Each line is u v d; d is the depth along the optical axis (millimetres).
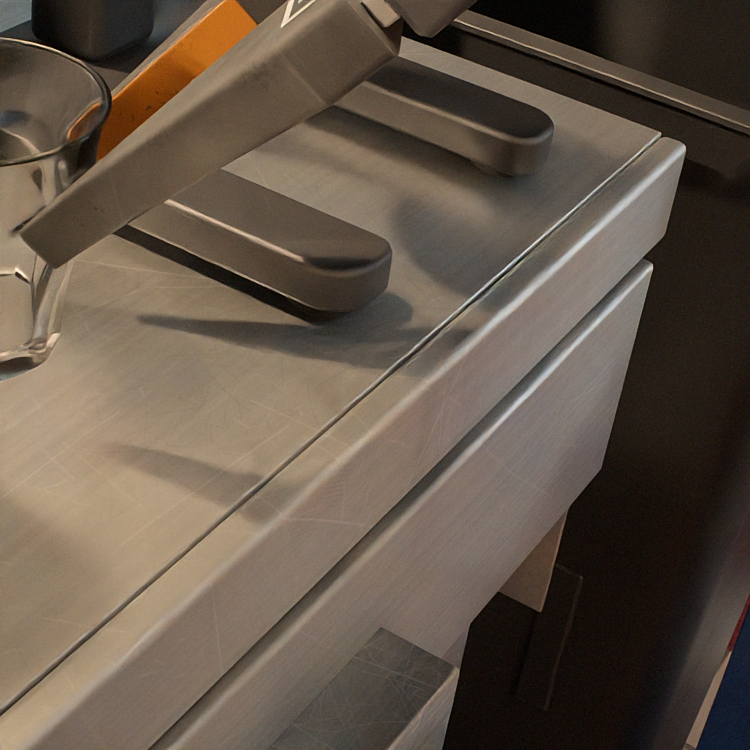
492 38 774
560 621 958
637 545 899
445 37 803
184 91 421
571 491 745
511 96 715
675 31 1028
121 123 505
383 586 558
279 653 495
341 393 517
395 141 665
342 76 387
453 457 580
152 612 426
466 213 622
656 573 902
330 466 487
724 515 871
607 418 750
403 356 538
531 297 587
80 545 444
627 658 948
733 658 830
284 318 548
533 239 612
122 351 521
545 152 643
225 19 484
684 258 789
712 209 767
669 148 691
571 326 648
